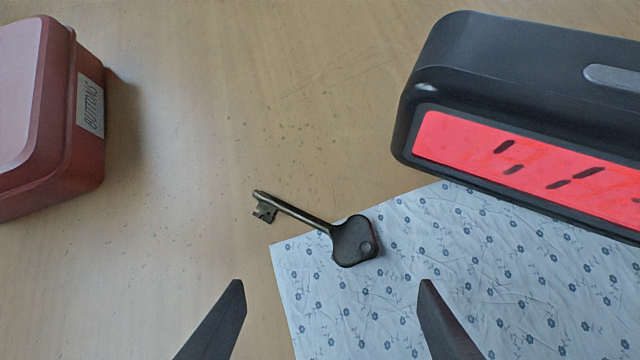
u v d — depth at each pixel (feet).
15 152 0.451
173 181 0.567
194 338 0.239
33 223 0.573
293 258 0.477
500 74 0.297
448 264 0.443
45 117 0.489
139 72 0.696
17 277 0.533
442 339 0.246
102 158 0.592
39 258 0.542
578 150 0.294
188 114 0.626
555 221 0.446
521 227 0.449
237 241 0.503
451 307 0.421
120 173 0.591
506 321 0.406
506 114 0.289
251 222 0.513
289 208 0.492
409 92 0.329
